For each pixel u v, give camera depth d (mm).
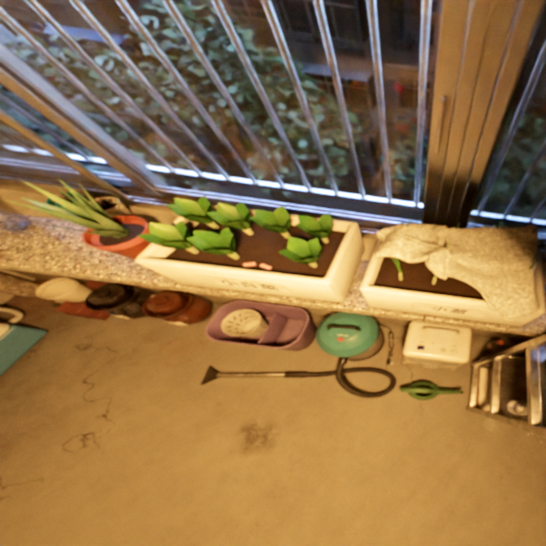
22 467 1159
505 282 622
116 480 1165
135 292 1408
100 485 1151
